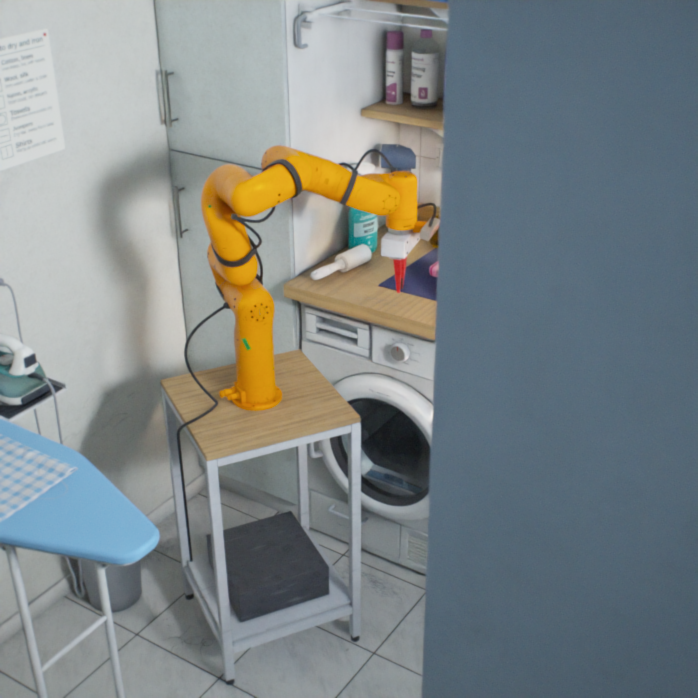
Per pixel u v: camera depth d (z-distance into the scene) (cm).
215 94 270.1
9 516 189.3
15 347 223.4
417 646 282.0
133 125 274.8
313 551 279.2
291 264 280.8
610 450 62.9
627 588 66.7
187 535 259.5
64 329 273.1
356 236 292.2
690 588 63.9
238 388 251.4
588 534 66.6
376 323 273.8
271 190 220.4
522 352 63.5
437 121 277.2
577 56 53.8
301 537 284.5
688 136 52.3
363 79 286.6
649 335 58.2
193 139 281.1
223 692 267.7
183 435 330.4
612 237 57.0
